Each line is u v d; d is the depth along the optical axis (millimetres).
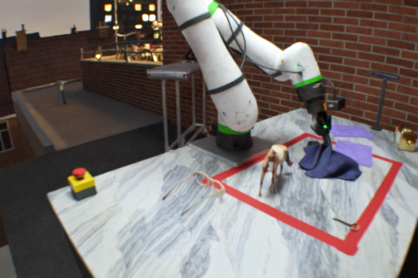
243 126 855
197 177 857
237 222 682
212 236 633
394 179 854
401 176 871
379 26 1584
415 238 1456
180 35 3156
